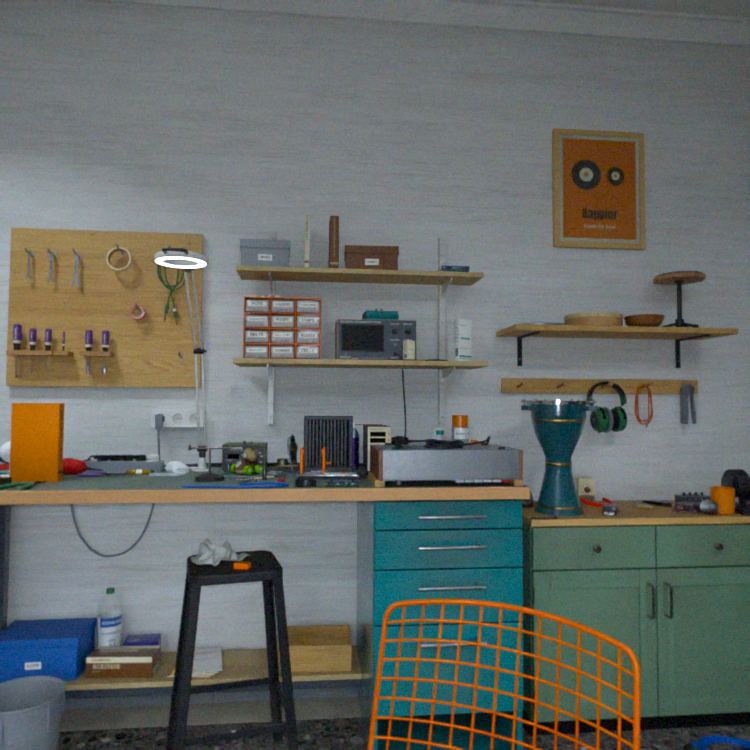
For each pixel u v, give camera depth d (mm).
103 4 2487
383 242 2562
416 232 2578
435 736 2021
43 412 1921
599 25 2677
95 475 2046
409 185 2584
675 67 2733
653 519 2195
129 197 2463
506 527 1880
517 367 2597
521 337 2557
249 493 1775
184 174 2490
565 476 2271
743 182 2742
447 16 2612
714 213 2721
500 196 2623
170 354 2423
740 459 2681
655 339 2666
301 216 2531
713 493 2293
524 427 2588
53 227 2428
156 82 2495
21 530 2365
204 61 2519
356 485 1850
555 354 2616
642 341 2659
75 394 2408
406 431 2536
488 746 1964
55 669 2111
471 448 1928
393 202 2574
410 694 1827
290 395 2494
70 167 2445
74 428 2402
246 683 2104
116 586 2392
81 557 2383
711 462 2667
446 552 1857
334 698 2440
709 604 2213
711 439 2672
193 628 1776
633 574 2180
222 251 2492
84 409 2409
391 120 2589
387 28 2605
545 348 2613
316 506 2485
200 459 2244
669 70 2729
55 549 2375
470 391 2571
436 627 1843
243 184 2513
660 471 2641
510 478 1862
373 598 1848
